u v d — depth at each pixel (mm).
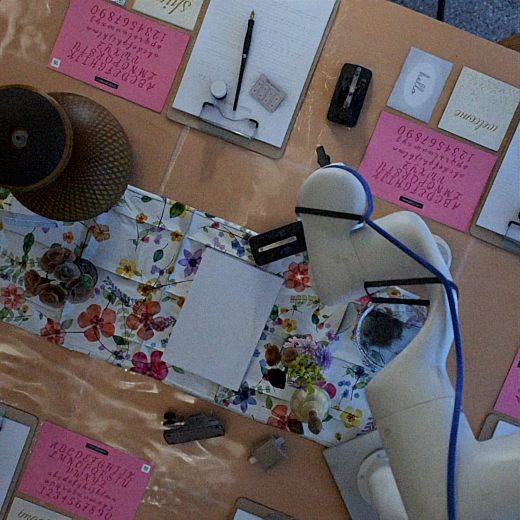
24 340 1063
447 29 1017
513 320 1043
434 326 505
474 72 1018
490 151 1027
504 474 447
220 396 1060
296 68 1020
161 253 1048
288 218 1041
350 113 974
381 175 1032
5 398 1070
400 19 1017
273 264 1044
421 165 1029
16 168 739
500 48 1016
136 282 1052
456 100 1021
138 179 1042
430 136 1024
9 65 1036
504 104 1020
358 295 579
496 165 1028
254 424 1063
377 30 1019
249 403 1059
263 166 1037
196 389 1060
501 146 1026
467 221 1033
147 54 1028
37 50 1033
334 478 1054
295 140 1033
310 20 1015
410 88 1022
